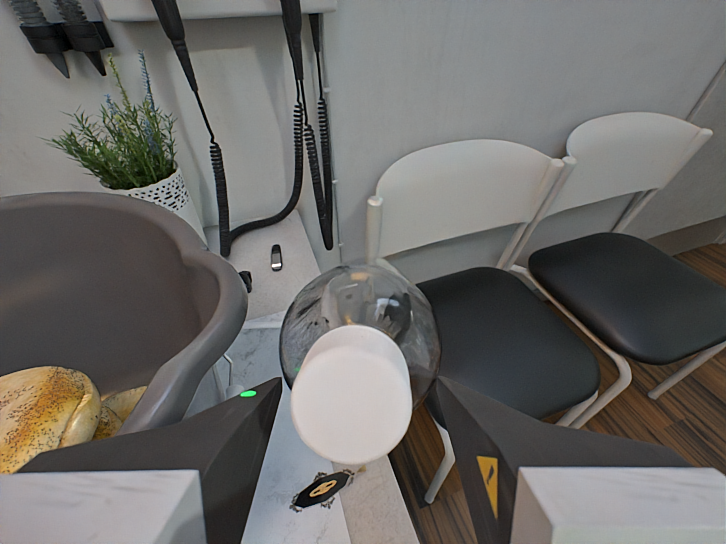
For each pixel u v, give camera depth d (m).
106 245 0.299
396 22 0.539
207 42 0.473
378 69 0.577
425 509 0.894
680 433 1.032
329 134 0.619
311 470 0.334
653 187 0.955
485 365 0.679
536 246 1.143
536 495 0.055
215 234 0.641
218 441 0.071
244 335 0.458
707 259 1.628
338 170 0.680
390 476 0.332
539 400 0.650
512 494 0.063
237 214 0.667
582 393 0.671
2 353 0.318
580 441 0.071
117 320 0.354
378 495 0.320
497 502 0.069
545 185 0.760
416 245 0.776
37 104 0.456
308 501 0.311
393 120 0.650
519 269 1.010
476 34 0.596
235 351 0.439
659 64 0.792
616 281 0.853
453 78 0.635
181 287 0.285
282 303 0.506
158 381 0.150
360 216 0.782
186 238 0.230
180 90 0.499
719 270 1.570
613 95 0.806
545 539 0.052
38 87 0.445
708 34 0.784
